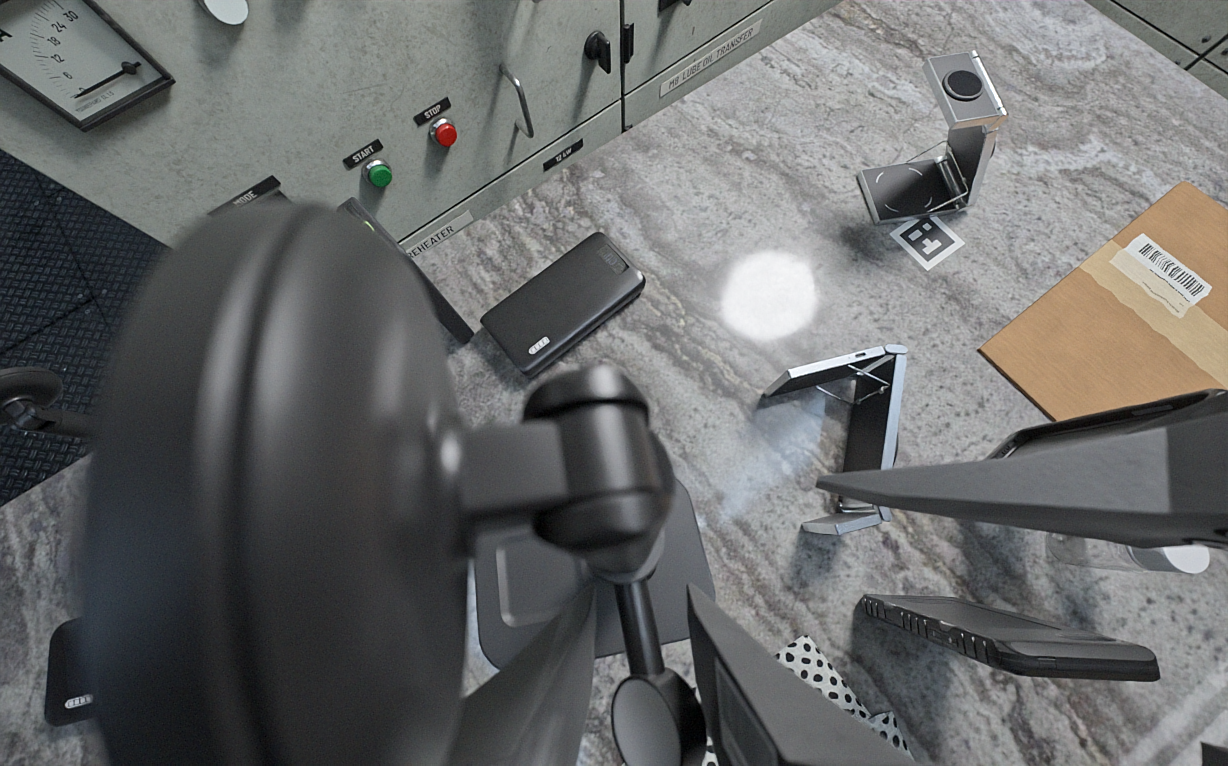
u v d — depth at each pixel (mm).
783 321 427
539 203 474
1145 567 303
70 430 267
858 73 503
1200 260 422
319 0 345
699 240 454
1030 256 434
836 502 381
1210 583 353
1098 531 102
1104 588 355
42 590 388
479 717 67
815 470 389
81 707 341
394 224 551
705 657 92
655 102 676
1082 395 392
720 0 599
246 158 396
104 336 1385
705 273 444
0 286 1449
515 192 639
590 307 412
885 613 320
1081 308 414
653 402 411
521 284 449
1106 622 349
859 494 108
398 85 428
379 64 404
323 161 440
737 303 434
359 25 373
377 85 417
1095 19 509
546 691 72
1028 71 494
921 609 299
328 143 430
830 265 440
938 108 485
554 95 551
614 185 476
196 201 398
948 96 334
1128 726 330
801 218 456
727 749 80
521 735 63
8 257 1478
